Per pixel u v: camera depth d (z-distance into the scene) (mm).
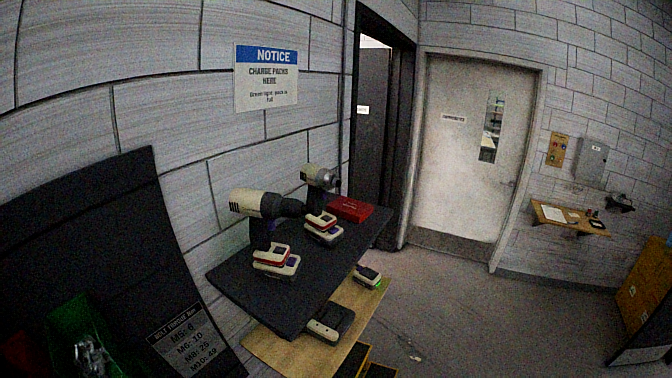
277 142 702
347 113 1053
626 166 1219
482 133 2031
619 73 1050
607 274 1475
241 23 471
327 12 749
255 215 488
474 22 1614
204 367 489
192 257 483
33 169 131
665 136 856
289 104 708
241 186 606
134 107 307
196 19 365
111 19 204
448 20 1712
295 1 600
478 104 1971
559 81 1416
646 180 1089
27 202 116
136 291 327
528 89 1695
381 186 2536
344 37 870
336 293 934
